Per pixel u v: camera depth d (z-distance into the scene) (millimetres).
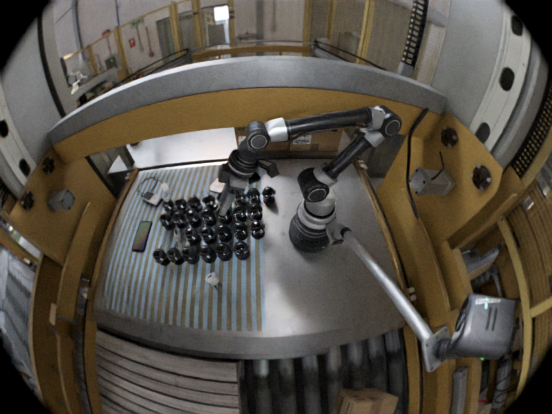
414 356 424
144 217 786
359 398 415
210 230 682
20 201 212
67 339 286
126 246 688
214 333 520
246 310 575
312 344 510
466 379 184
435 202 547
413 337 467
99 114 365
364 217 808
